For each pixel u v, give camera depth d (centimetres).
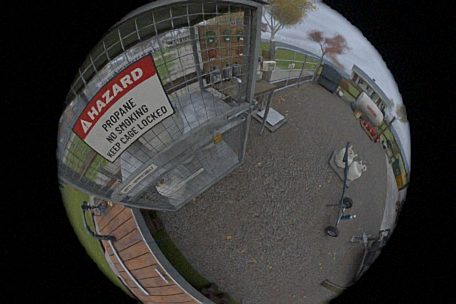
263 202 126.9
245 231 110.2
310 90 280.7
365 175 129.5
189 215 118.6
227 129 74.6
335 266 51.5
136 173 40.1
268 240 102.7
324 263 65.1
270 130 178.6
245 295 55.2
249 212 121.9
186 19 26.3
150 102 25.8
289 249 92.8
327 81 280.1
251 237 106.0
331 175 139.3
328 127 193.9
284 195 130.4
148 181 56.2
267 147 165.6
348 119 223.5
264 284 65.9
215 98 93.6
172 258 84.4
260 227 112.0
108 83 10.4
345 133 189.1
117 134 22.5
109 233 45.1
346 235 80.4
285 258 86.4
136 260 40.1
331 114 221.8
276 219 115.7
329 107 239.6
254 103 63.1
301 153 160.4
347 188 123.9
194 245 99.0
